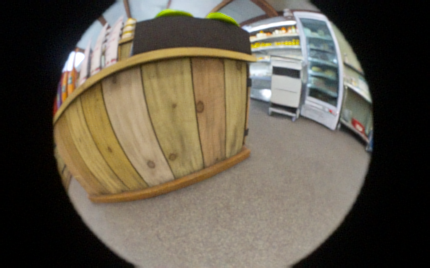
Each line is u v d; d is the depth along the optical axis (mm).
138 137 304
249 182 483
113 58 148
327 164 396
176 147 402
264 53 1895
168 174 433
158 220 280
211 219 316
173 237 214
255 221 278
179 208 362
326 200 179
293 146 690
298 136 806
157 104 302
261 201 366
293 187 378
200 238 227
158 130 338
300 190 342
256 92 2118
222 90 401
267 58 1696
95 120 182
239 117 510
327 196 196
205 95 375
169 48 231
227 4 1095
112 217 170
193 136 422
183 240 209
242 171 560
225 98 427
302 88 939
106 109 207
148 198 383
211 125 445
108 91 186
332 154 448
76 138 119
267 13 1011
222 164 551
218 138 497
